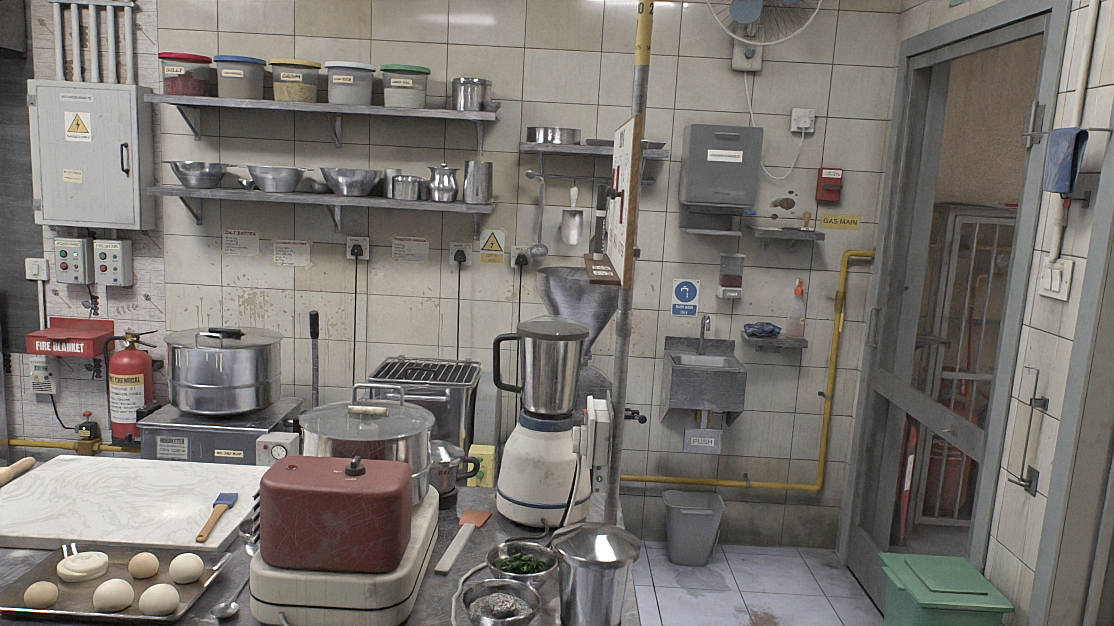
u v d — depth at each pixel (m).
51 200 3.273
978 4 2.601
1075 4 2.097
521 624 1.239
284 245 3.417
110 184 3.258
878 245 3.273
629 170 1.204
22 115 3.343
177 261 3.438
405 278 3.434
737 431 3.523
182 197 3.237
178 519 1.567
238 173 3.371
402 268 3.427
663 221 3.376
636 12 3.237
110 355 3.512
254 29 3.273
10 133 3.356
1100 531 2.018
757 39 3.198
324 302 3.457
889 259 3.194
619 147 1.461
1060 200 2.077
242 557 1.485
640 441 3.538
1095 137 1.988
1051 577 2.045
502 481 1.684
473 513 1.715
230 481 1.762
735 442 3.531
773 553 3.555
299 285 3.446
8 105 3.337
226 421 2.964
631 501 3.585
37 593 1.272
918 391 2.902
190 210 3.313
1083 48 2.016
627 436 3.535
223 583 1.392
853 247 3.381
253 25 3.270
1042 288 2.156
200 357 2.873
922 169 3.169
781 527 3.594
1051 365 2.114
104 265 3.358
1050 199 2.158
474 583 1.320
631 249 1.203
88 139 3.229
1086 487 2.004
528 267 3.381
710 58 3.263
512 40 3.264
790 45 3.249
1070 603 2.056
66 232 3.425
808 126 3.240
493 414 2.927
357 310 3.461
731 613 3.043
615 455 1.490
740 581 3.290
